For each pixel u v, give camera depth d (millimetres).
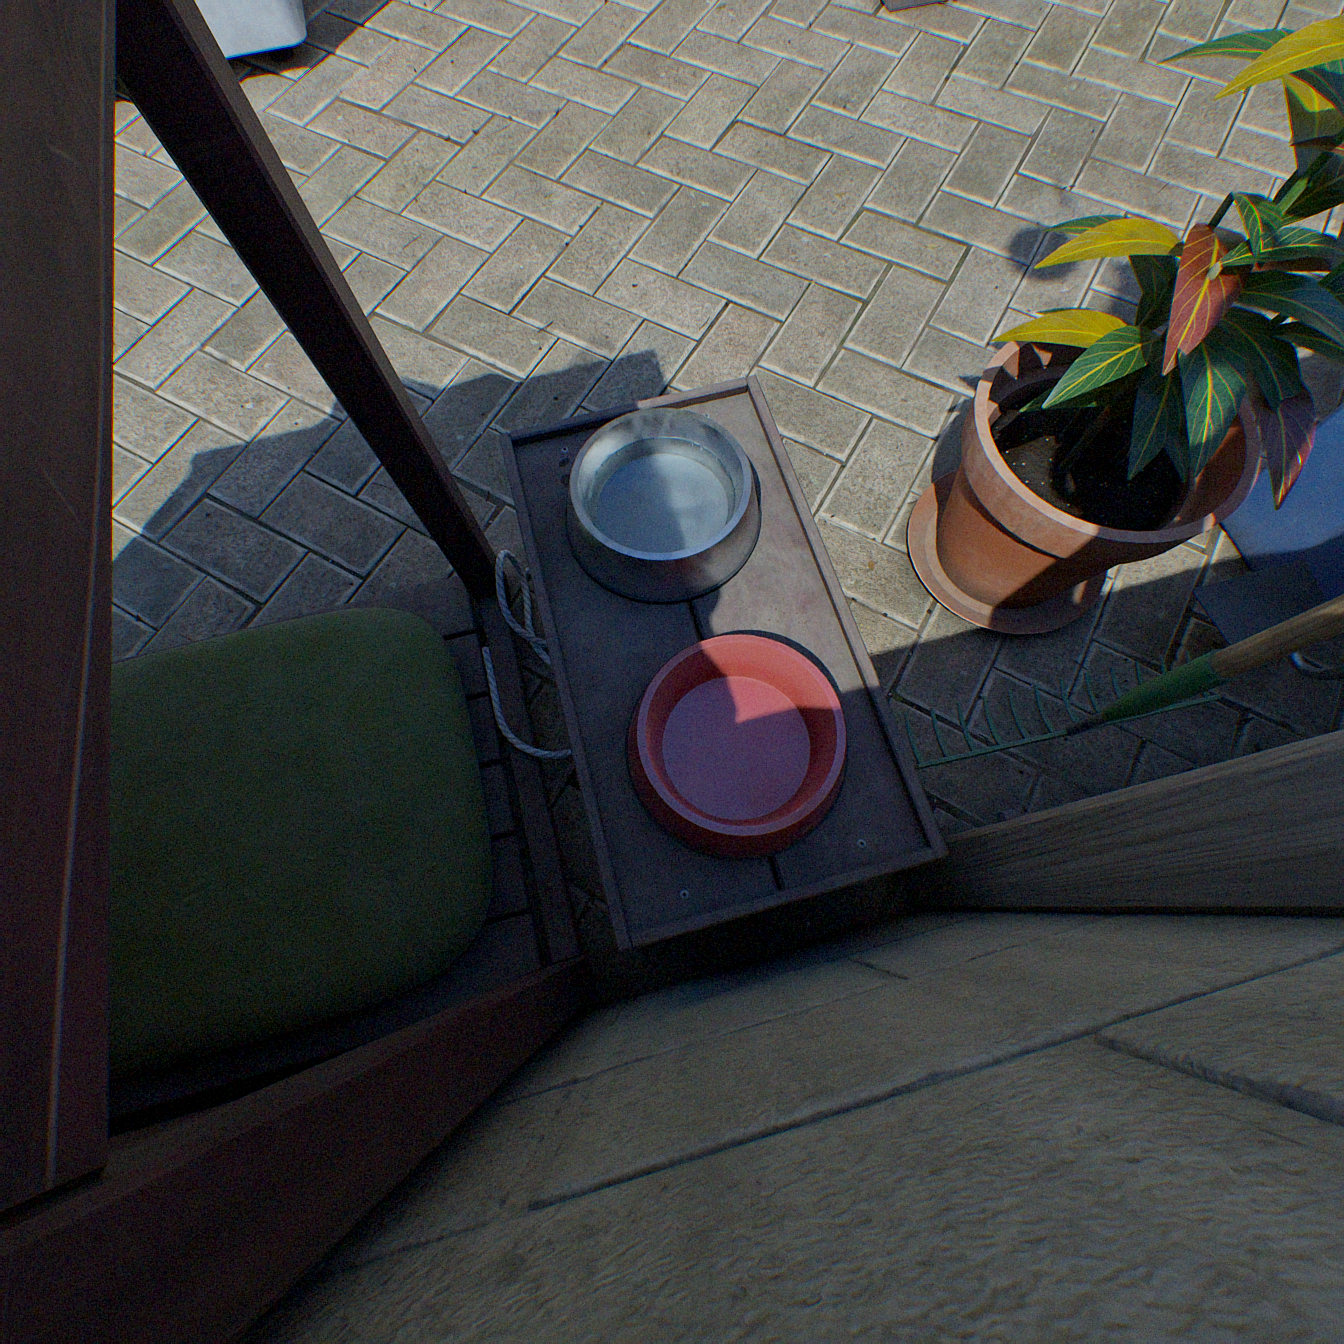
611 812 580
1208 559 901
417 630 770
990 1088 203
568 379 1017
